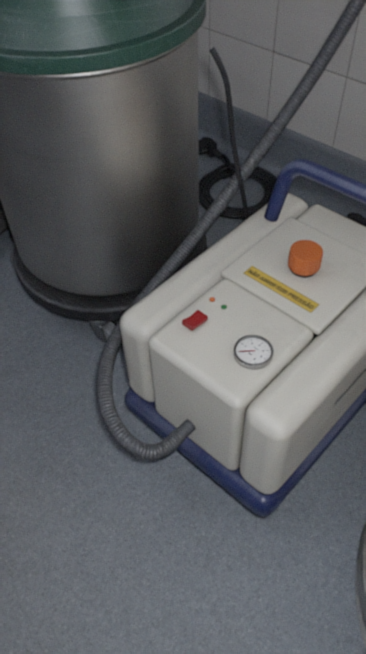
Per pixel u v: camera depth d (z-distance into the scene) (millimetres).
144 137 763
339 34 754
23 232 905
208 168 1398
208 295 740
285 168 779
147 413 832
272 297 732
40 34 648
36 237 889
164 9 688
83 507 838
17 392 975
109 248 877
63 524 822
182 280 760
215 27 1274
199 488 852
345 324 702
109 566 782
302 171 761
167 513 828
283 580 764
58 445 906
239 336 693
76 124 718
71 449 901
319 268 753
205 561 783
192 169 895
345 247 791
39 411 949
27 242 919
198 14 719
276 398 633
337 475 860
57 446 905
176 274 771
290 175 778
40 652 716
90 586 766
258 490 726
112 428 713
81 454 894
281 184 793
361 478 856
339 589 755
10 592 764
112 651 715
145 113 740
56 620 740
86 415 941
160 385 746
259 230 823
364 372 747
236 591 757
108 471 874
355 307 722
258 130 1354
